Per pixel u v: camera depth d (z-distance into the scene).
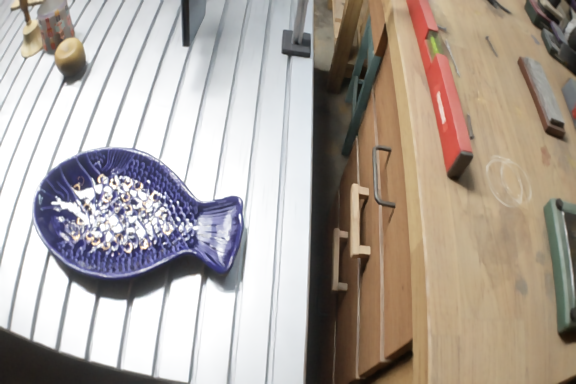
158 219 0.578
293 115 0.710
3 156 0.612
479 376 0.392
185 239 0.557
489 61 0.667
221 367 0.500
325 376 0.976
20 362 1.114
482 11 0.761
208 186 0.625
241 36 0.814
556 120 0.583
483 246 0.474
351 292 0.841
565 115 0.643
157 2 0.839
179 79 0.728
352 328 0.789
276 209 0.618
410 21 0.684
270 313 0.543
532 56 0.718
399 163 0.627
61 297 0.514
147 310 0.524
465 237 0.478
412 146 0.546
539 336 0.417
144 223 0.572
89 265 0.517
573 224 0.464
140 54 0.764
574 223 0.466
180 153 0.649
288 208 0.621
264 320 0.536
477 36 0.702
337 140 1.698
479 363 0.400
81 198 0.581
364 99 1.409
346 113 1.778
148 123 0.672
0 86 0.693
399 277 0.565
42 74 0.713
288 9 0.860
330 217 1.220
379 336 0.613
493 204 0.507
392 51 0.684
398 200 0.613
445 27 0.679
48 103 0.677
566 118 0.639
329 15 2.120
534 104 0.632
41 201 0.553
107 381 1.153
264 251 0.584
